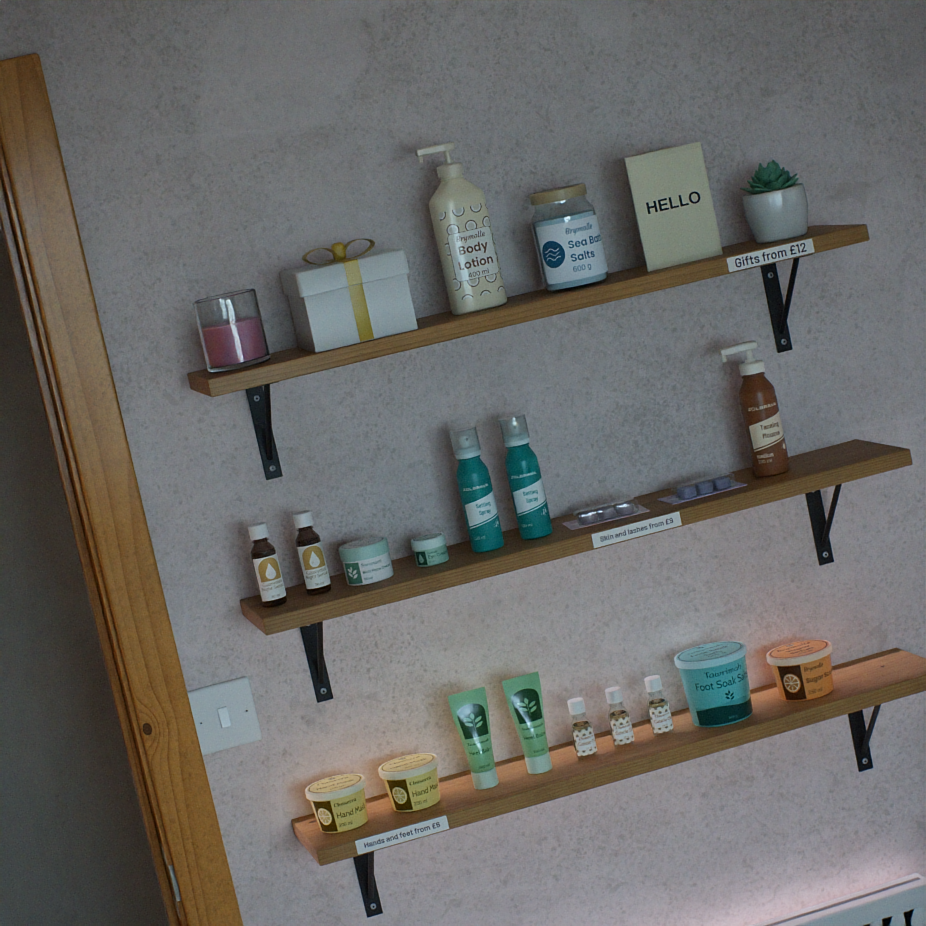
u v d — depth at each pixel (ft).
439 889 10.425
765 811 10.786
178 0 9.848
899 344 10.776
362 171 10.098
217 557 10.068
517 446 9.982
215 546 10.062
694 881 10.725
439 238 9.856
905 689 10.301
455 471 10.300
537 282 10.327
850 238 10.078
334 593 9.779
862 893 10.757
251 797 10.183
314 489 10.150
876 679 10.419
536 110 10.268
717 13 10.441
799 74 10.558
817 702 10.265
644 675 10.588
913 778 10.960
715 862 10.743
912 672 10.402
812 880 10.872
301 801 10.239
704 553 10.615
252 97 9.957
